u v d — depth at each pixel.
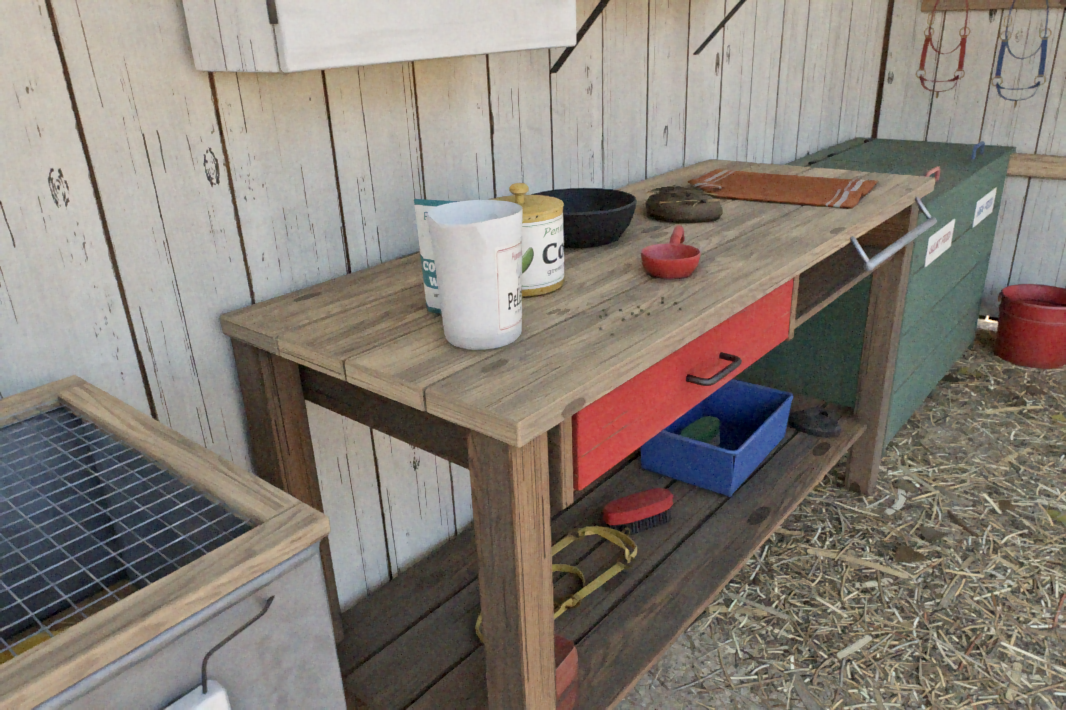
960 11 2.978
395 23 1.069
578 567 1.629
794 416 2.140
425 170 1.489
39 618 1.033
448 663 1.402
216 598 0.633
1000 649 1.672
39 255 1.022
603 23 1.795
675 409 1.148
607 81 1.855
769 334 1.355
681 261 1.250
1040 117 2.927
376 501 1.588
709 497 1.842
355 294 1.266
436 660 1.410
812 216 1.604
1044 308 2.809
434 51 1.131
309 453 1.307
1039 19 2.834
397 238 1.473
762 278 1.260
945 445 2.437
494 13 1.203
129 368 1.145
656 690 1.608
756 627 1.759
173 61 1.095
